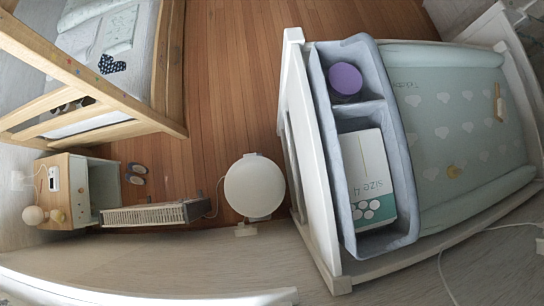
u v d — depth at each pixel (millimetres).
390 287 312
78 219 805
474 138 419
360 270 341
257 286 427
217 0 1561
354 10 1571
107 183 1214
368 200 357
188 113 1372
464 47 441
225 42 1478
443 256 346
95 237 1019
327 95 338
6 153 607
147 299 320
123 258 653
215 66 1439
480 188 384
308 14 1543
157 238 1005
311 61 388
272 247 708
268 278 463
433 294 244
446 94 437
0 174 553
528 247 215
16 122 509
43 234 763
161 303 320
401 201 347
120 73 869
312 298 343
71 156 842
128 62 879
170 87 1144
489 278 210
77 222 793
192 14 1531
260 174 883
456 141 416
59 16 959
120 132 985
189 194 1276
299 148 526
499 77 461
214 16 1526
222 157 1324
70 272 450
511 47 476
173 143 1333
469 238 367
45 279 309
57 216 696
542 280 130
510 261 215
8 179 601
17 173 653
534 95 424
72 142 935
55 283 306
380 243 330
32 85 802
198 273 527
